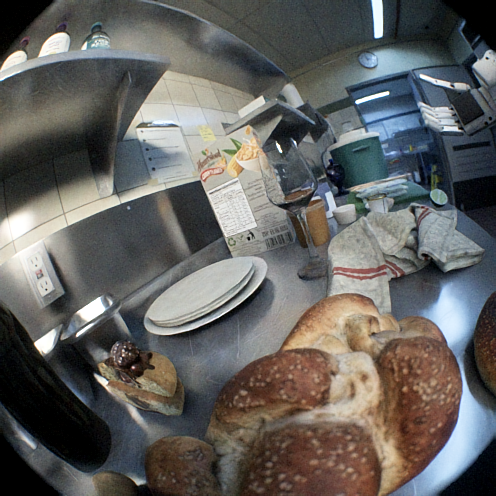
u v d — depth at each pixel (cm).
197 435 10.1
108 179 35.4
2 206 14.4
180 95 58.1
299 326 13.0
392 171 370.0
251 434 6.4
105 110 25.0
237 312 27.9
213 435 6.9
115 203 39.0
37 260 19.9
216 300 26.7
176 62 49.9
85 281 31.0
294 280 30.3
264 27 104.9
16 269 17.4
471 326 7.1
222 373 17.0
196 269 52.9
